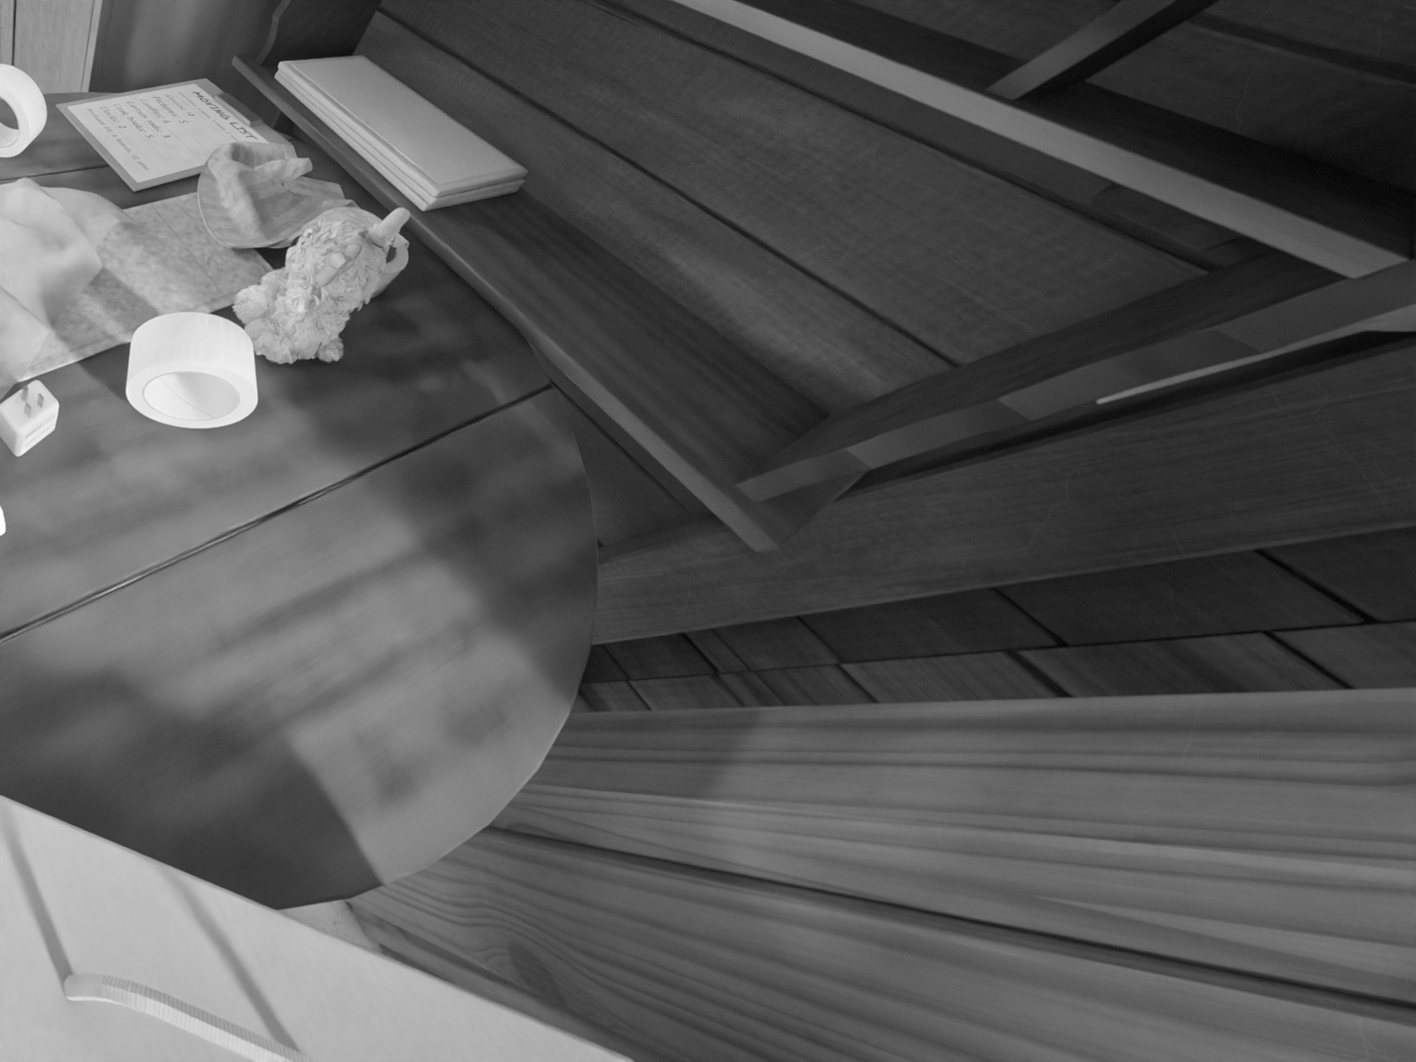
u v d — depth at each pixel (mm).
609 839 420
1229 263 423
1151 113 373
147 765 316
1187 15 361
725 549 659
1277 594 429
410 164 718
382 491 454
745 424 533
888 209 561
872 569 556
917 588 533
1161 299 383
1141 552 429
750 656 727
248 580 392
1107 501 438
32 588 368
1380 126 373
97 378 489
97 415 464
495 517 454
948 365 547
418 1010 214
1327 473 367
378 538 427
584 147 791
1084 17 455
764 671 717
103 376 491
